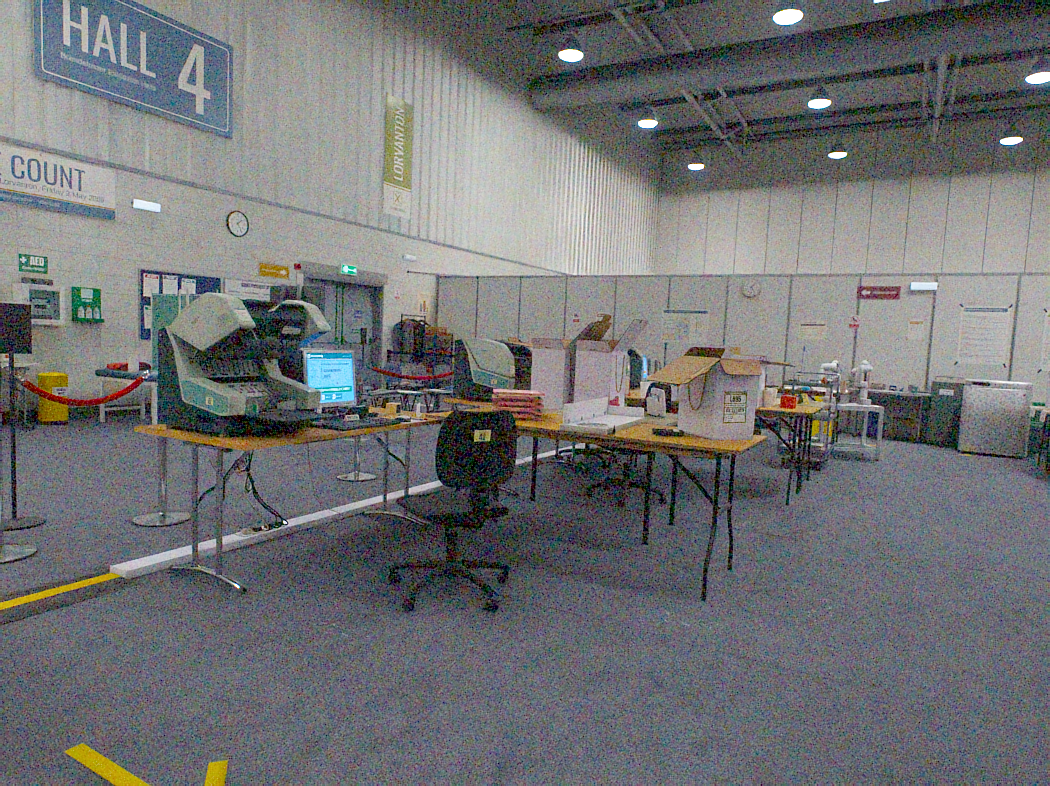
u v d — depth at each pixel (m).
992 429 8.855
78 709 2.175
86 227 8.381
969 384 9.017
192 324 3.129
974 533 4.904
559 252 19.423
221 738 2.057
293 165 11.041
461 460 3.016
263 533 3.975
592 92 16.618
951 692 2.549
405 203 13.453
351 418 3.786
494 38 15.780
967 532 4.923
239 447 2.965
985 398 8.884
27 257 7.850
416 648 2.706
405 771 1.942
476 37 15.132
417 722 2.190
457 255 15.147
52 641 2.624
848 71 18.905
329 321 12.204
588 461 7.135
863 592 3.579
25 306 4.038
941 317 10.171
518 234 17.438
